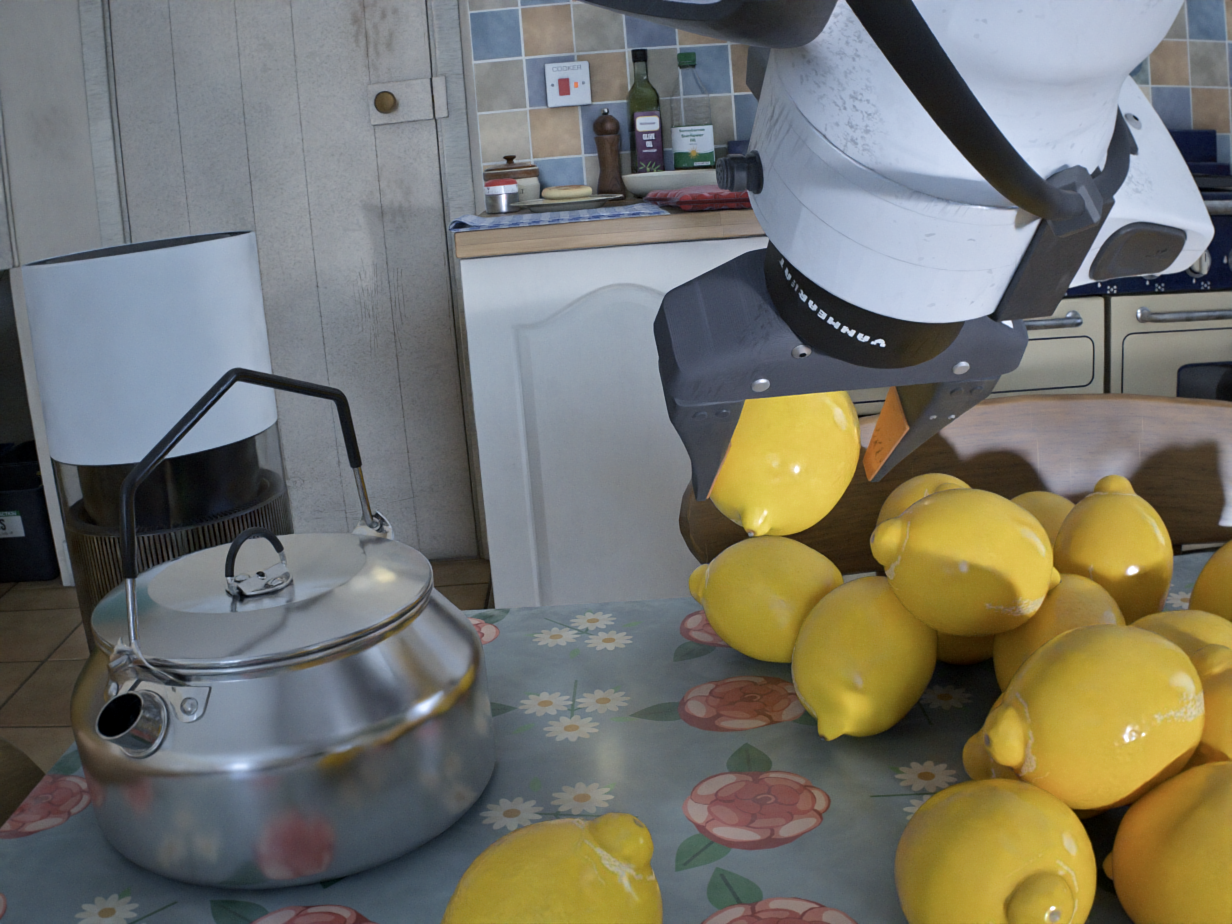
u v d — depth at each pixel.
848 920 0.385
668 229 1.784
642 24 2.304
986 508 0.471
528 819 0.468
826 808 0.457
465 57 2.788
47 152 2.820
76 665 2.567
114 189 2.831
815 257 0.296
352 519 3.072
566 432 1.883
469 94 2.811
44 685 2.464
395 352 2.966
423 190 2.867
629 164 2.374
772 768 0.492
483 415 1.874
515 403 1.870
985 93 0.236
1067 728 0.348
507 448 1.888
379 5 2.752
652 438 1.887
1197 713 0.351
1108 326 1.858
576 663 0.611
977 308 0.297
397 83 2.778
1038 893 0.310
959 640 0.535
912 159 0.255
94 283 1.027
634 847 0.330
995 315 0.302
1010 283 0.291
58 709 2.342
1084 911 0.321
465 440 3.024
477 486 3.036
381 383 2.985
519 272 1.820
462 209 2.863
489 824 0.466
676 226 1.783
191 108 2.804
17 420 3.706
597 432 1.883
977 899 0.320
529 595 1.949
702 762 0.502
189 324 1.066
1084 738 0.345
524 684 0.592
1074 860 0.321
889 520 0.489
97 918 0.407
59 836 0.465
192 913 0.412
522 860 0.326
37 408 2.986
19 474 3.367
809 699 0.501
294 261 2.905
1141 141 0.307
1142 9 0.212
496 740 0.536
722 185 0.304
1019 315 0.301
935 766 0.478
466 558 3.114
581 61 2.294
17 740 2.205
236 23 2.755
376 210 2.877
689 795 0.477
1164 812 0.335
